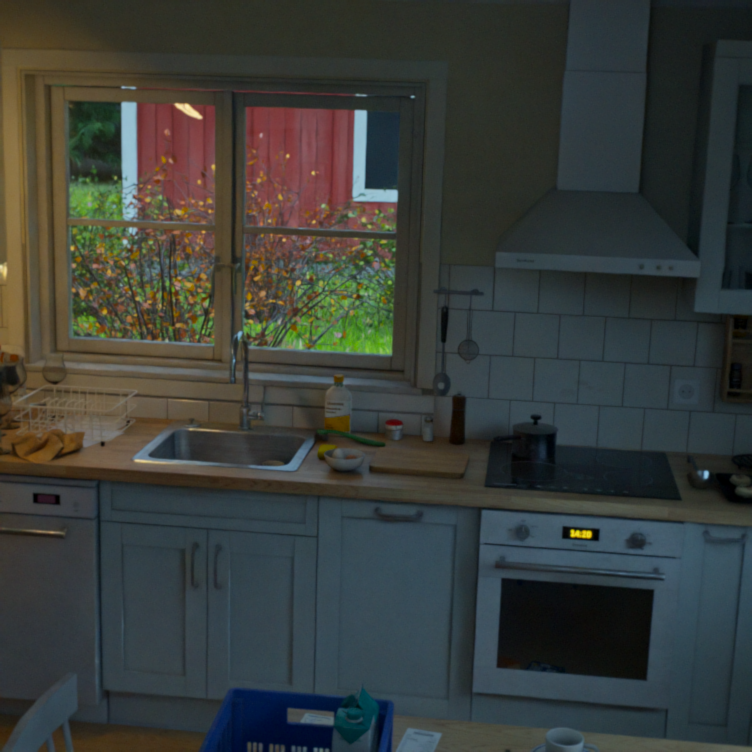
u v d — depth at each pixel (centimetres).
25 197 439.6
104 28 423.8
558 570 369.9
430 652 392.3
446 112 415.2
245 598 396.5
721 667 381.3
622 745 265.1
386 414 438.5
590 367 426.0
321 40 415.6
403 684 395.7
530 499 373.1
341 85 426.8
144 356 461.1
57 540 396.6
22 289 445.6
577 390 428.3
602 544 372.9
